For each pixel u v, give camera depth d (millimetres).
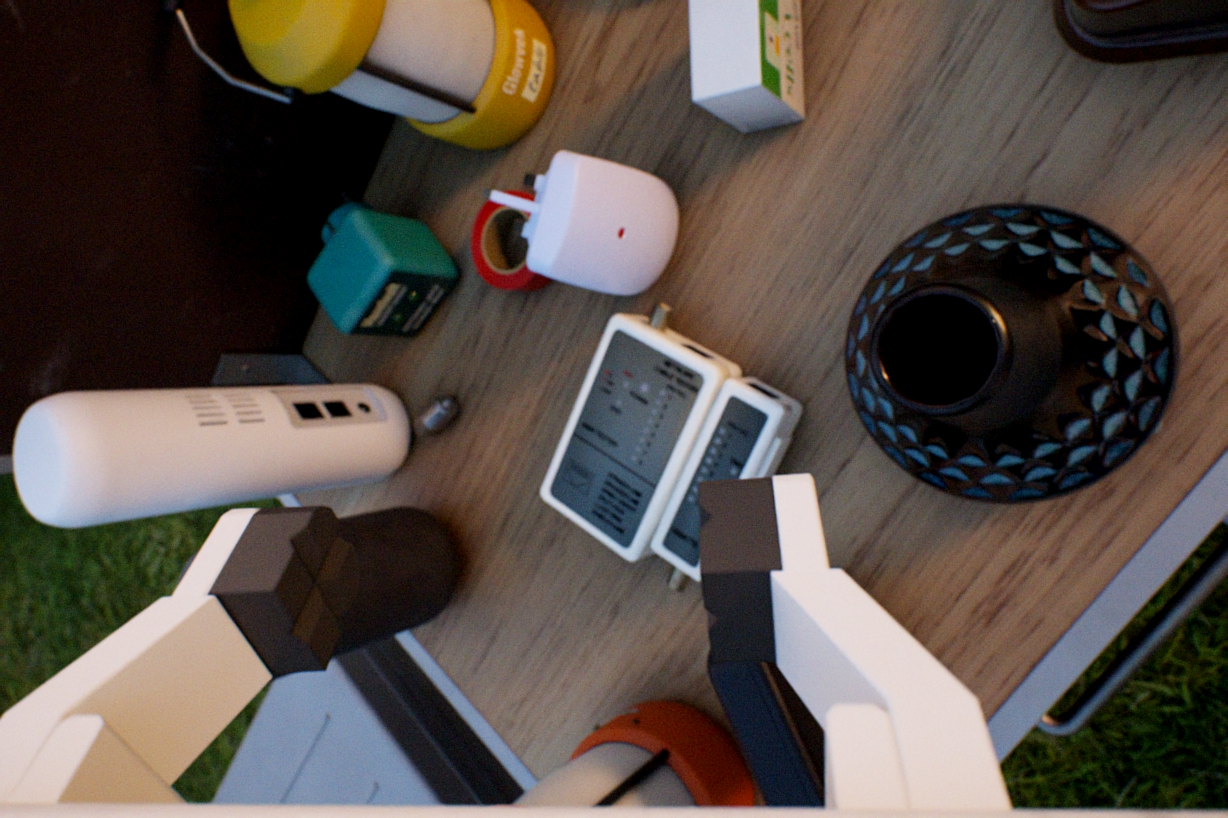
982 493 291
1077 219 275
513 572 469
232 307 507
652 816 64
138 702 97
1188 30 285
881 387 208
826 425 367
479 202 477
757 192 383
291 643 108
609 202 344
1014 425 248
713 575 92
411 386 512
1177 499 296
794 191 373
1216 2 263
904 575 350
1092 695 382
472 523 486
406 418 506
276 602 103
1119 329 251
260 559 106
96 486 352
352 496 545
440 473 499
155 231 442
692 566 374
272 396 438
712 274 396
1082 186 311
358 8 330
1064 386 243
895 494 351
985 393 194
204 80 414
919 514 346
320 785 707
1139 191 301
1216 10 269
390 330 479
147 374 490
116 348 465
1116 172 304
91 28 365
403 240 459
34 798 82
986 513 331
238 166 455
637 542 390
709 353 389
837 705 75
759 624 97
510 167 464
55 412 351
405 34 359
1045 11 316
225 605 104
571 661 448
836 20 361
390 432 490
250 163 459
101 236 422
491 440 476
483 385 479
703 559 94
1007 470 269
